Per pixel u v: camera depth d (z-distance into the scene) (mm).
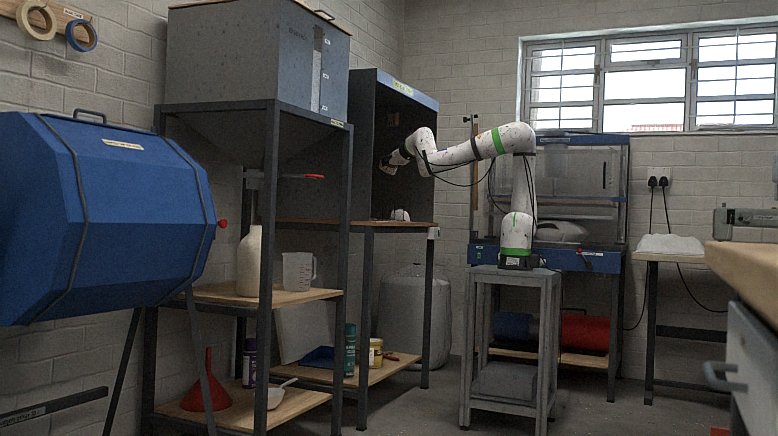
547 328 2538
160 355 2366
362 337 2612
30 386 1883
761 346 561
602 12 3830
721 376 3199
